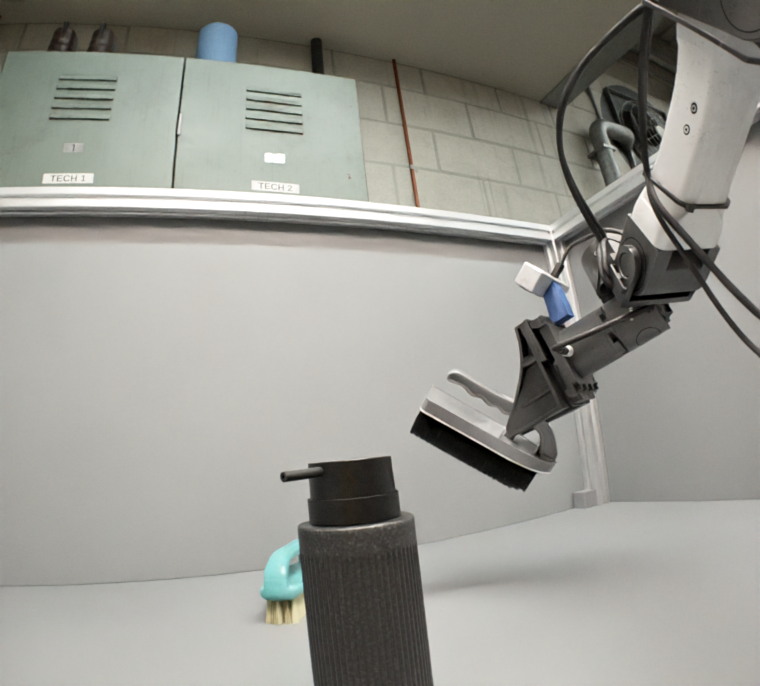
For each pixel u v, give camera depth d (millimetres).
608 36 301
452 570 639
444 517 889
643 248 376
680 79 291
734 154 293
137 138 962
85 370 723
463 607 474
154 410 751
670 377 863
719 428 757
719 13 211
